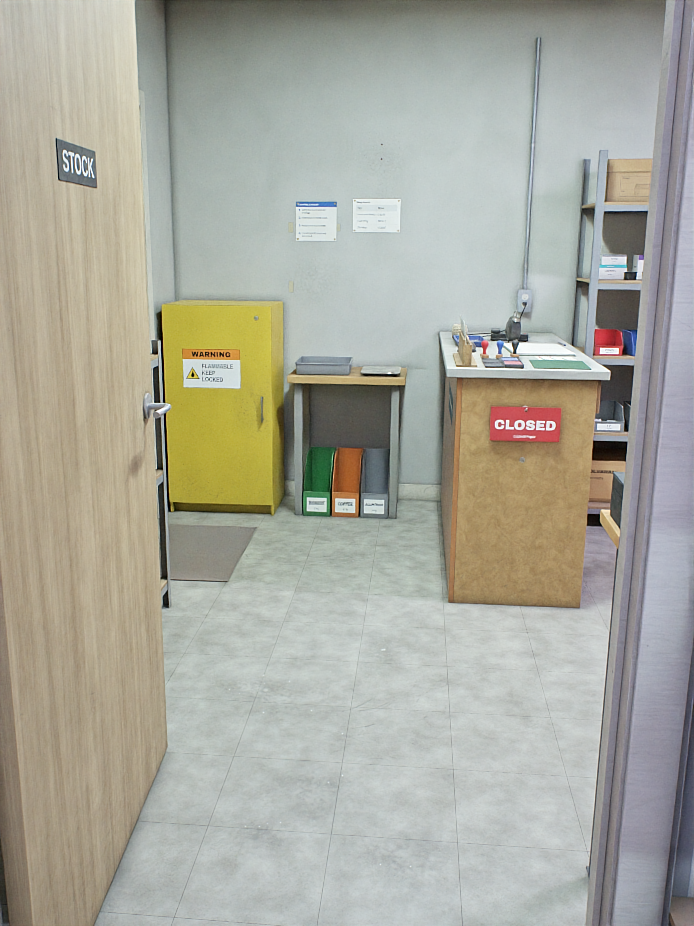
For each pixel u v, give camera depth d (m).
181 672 2.931
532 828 2.154
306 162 4.587
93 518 1.776
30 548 1.449
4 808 1.435
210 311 4.403
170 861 2.030
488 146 4.484
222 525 4.477
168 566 3.419
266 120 4.556
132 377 2.048
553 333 4.675
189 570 3.838
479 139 4.480
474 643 3.160
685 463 1.055
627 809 1.172
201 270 4.772
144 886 1.951
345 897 1.922
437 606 3.484
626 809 1.172
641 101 4.367
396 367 4.621
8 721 1.396
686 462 1.055
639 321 1.100
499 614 3.412
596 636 3.224
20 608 1.411
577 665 2.999
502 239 4.586
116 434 1.927
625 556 1.142
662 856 1.183
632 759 1.154
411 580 3.754
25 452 1.421
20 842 1.449
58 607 1.584
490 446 3.353
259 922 1.849
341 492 4.947
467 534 3.445
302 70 4.482
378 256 4.666
